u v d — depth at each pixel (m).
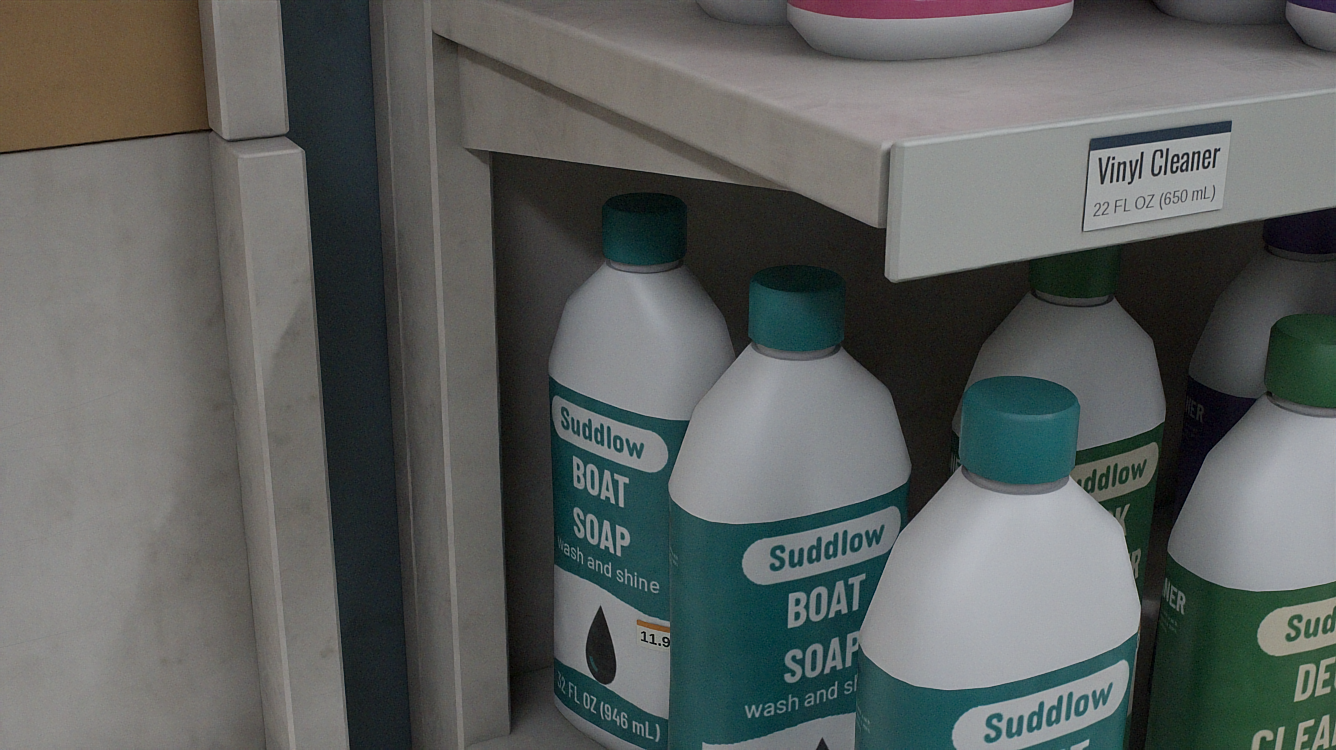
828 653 0.640
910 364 0.893
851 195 0.424
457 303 0.707
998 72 0.490
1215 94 0.464
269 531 0.703
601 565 0.740
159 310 0.699
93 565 0.721
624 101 0.527
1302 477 0.556
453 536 0.742
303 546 0.710
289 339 0.678
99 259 0.681
